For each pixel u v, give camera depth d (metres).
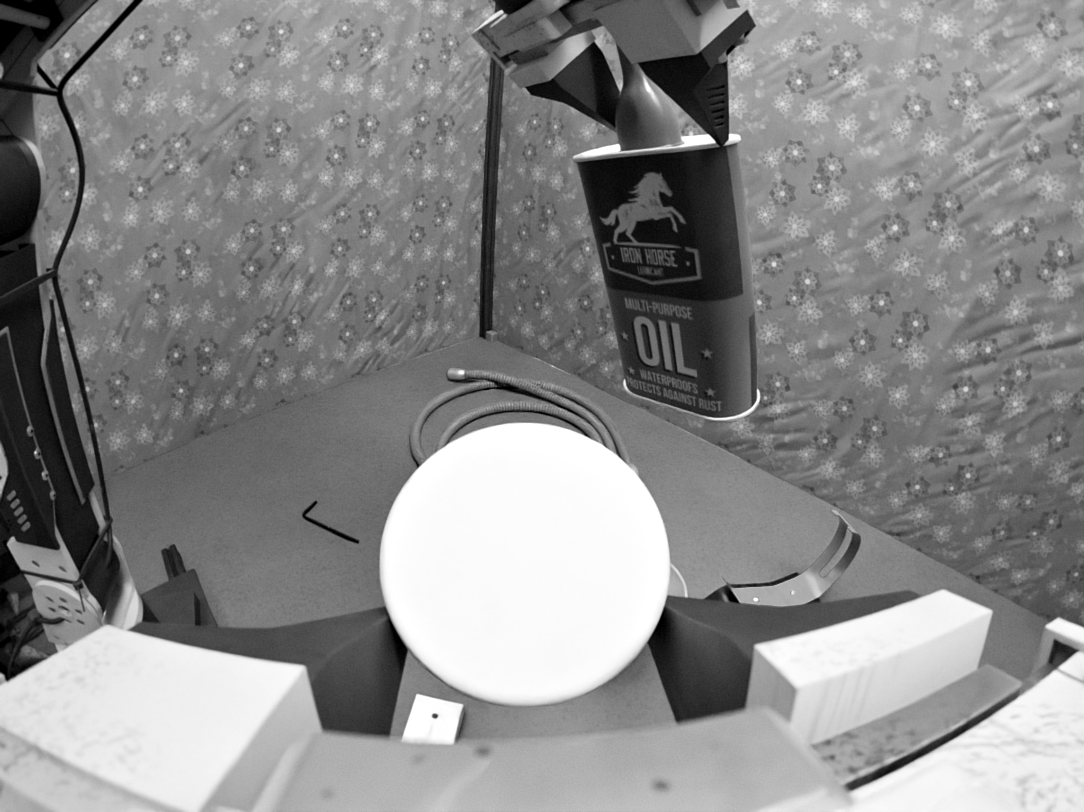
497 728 0.332
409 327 0.855
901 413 0.495
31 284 0.136
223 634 0.057
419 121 0.680
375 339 0.809
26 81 0.096
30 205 0.122
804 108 0.447
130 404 0.505
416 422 0.681
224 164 0.488
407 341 0.865
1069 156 0.245
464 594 0.088
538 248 0.827
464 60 0.677
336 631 0.070
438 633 0.084
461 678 0.081
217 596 0.394
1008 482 0.404
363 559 0.474
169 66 0.361
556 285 0.829
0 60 0.082
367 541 0.497
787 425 0.618
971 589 0.446
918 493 0.502
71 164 0.322
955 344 0.421
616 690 0.371
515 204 0.826
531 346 0.928
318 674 0.051
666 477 0.640
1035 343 0.344
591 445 0.101
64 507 0.184
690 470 0.657
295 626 0.071
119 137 0.358
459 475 0.098
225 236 0.535
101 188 0.368
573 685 0.081
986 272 0.367
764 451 0.657
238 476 0.557
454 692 0.357
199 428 0.608
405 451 0.645
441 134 0.722
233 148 0.487
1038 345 0.341
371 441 0.657
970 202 0.354
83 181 0.151
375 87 0.595
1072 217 0.267
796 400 0.597
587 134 0.671
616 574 0.090
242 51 0.423
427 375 0.838
